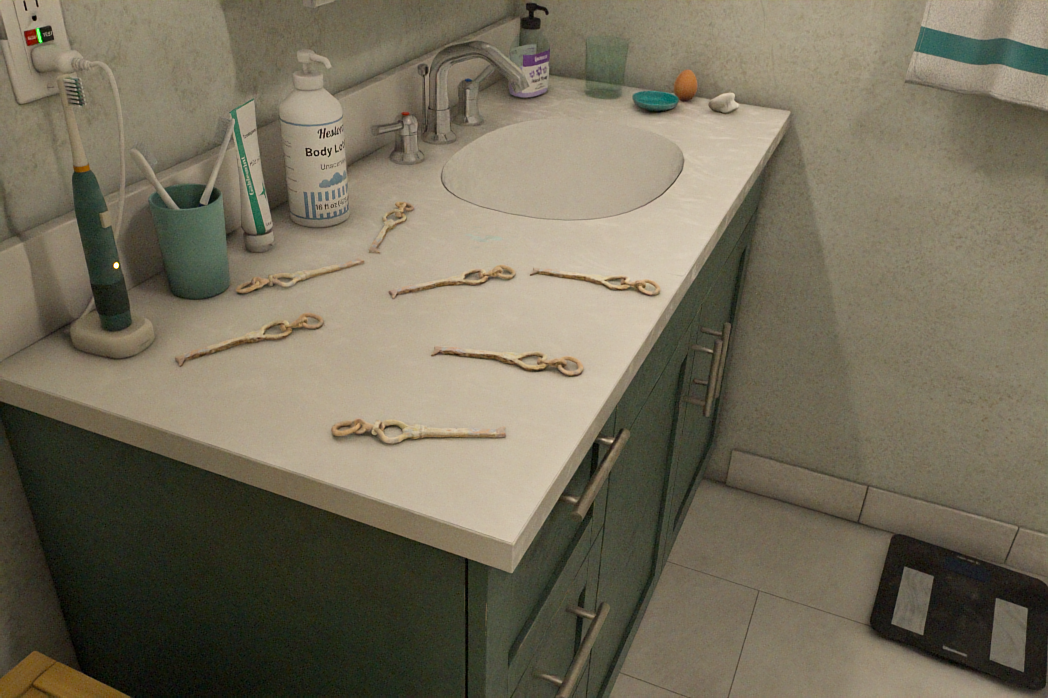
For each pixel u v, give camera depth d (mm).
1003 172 1582
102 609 1008
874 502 1975
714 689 1630
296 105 1083
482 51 1347
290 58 1193
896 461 1919
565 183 1618
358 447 782
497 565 707
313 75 1084
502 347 929
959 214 1641
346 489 736
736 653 1699
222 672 972
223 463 781
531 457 779
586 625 1163
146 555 922
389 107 1406
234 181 1116
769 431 2005
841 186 1698
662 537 1612
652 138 1529
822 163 1692
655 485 1458
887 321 1785
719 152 1455
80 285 936
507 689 879
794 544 1952
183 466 828
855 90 1612
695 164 1404
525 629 905
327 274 1049
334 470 755
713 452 2088
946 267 1693
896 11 1530
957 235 1659
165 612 960
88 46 903
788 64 1635
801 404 1943
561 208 1627
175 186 982
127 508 896
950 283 1704
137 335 885
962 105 1558
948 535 1943
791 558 1916
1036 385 1731
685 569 1876
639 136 1544
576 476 965
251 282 1007
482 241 1139
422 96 1431
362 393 850
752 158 1437
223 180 1097
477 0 1637
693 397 1559
